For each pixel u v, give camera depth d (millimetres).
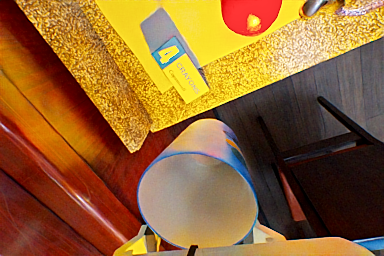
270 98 1281
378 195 633
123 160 293
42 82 215
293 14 275
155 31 293
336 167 798
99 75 263
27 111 180
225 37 293
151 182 167
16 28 211
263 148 1469
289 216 1815
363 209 611
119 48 307
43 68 223
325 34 287
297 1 268
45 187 191
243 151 1489
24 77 198
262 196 1706
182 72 308
